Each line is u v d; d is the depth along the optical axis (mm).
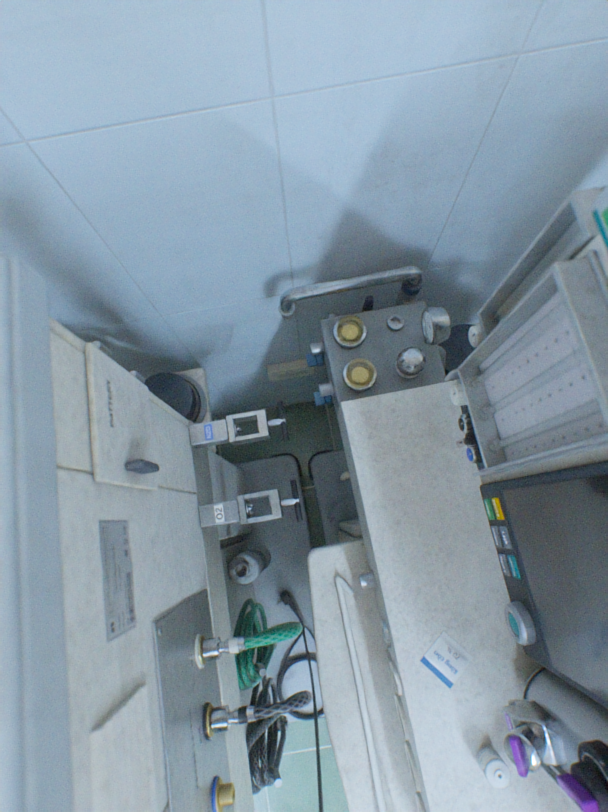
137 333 883
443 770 558
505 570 567
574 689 484
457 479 636
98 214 554
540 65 456
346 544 730
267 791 1348
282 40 390
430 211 661
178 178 521
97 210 547
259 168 527
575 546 403
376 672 685
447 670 578
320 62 415
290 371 1192
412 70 438
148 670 380
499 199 660
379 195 608
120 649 338
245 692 951
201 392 995
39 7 338
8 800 187
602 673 399
